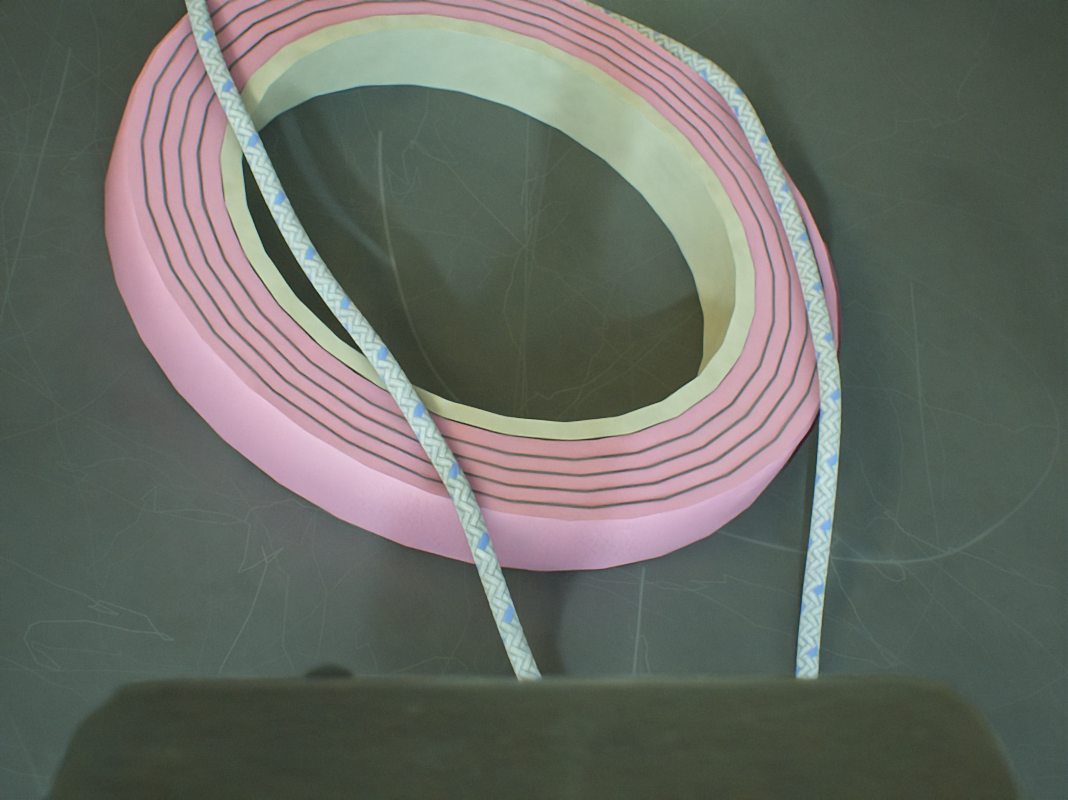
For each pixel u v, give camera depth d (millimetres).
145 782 81
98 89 386
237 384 344
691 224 404
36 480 338
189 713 86
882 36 460
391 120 403
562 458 355
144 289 354
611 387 384
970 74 462
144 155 363
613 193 410
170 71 376
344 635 340
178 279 351
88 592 330
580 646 352
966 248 432
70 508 337
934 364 411
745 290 388
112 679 323
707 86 415
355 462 342
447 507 344
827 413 376
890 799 80
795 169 429
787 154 431
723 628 363
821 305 387
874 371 406
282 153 391
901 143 443
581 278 396
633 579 363
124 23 396
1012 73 467
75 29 392
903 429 400
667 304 399
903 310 417
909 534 386
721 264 396
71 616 327
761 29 450
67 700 319
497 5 410
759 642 363
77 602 329
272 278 357
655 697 88
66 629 326
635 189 413
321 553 347
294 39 389
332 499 348
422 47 403
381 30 396
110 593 331
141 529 339
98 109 383
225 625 334
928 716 86
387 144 400
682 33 441
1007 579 388
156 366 357
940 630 376
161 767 82
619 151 412
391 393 350
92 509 338
